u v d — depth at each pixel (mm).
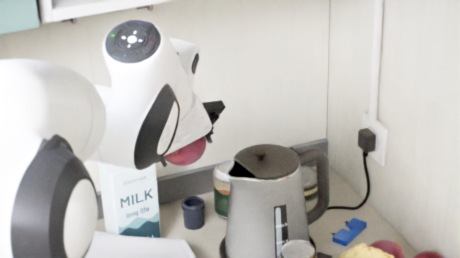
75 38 1681
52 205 709
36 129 790
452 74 1510
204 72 1820
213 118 1380
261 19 1817
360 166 1892
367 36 1748
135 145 1099
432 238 1684
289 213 1616
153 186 1714
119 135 1100
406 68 1641
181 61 1252
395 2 1628
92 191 757
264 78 1882
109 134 1103
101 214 1857
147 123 1102
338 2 1828
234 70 1845
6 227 710
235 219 1638
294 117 1956
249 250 1641
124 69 1096
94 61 1717
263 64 1865
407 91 1655
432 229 1677
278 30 1843
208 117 1338
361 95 1822
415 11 1574
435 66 1552
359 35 1777
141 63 1093
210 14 1767
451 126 1546
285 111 1939
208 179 1921
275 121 1941
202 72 1818
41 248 710
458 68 1491
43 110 798
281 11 1826
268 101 1911
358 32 1778
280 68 1886
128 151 1104
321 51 1907
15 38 1637
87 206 740
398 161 1740
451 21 1481
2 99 786
